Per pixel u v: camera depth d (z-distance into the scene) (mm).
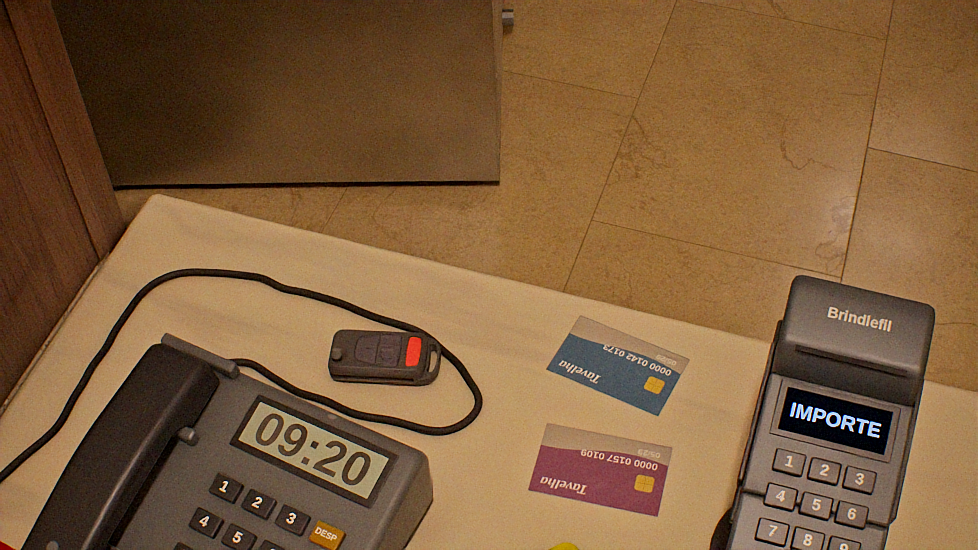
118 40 1821
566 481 820
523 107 2188
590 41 2301
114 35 1814
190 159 2003
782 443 662
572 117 2167
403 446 770
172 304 930
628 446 837
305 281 941
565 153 2110
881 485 646
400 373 863
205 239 972
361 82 1877
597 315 911
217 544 749
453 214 2026
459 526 802
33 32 813
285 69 1860
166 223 985
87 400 874
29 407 871
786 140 2116
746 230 1984
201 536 752
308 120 1936
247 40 1819
